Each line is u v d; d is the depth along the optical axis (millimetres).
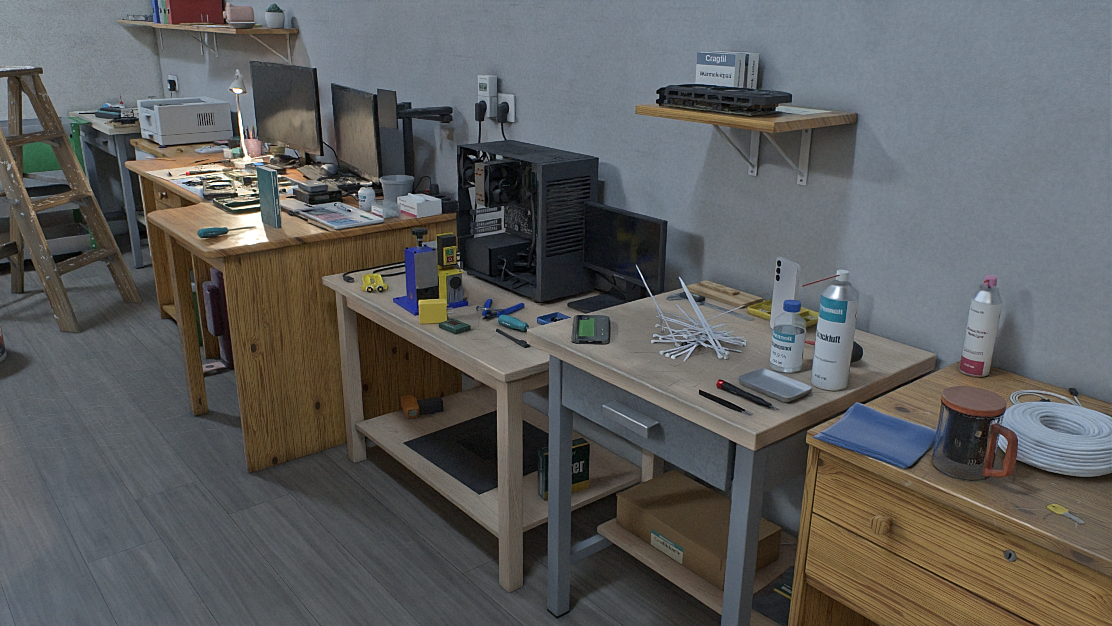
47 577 2280
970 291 1738
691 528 2049
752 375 1677
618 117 2413
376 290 2564
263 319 2683
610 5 2351
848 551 1453
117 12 5309
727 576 1644
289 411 2821
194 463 2849
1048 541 1176
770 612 1899
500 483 2159
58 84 5215
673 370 1713
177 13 4345
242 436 3029
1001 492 1273
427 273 2360
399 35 3220
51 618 2129
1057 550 1169
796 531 2214
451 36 2961
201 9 4415
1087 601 1163
